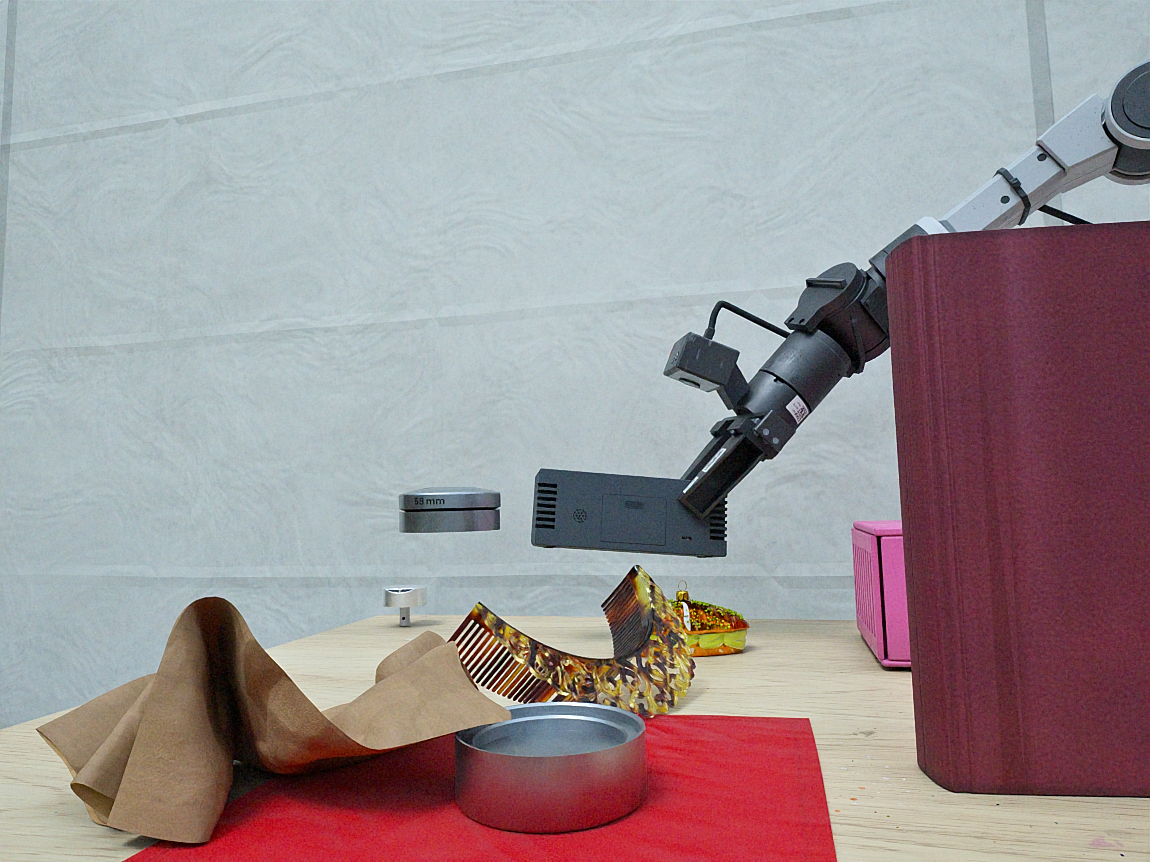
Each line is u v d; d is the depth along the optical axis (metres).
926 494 0.317
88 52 1.190
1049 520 0.307
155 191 1.136
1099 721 0.298
